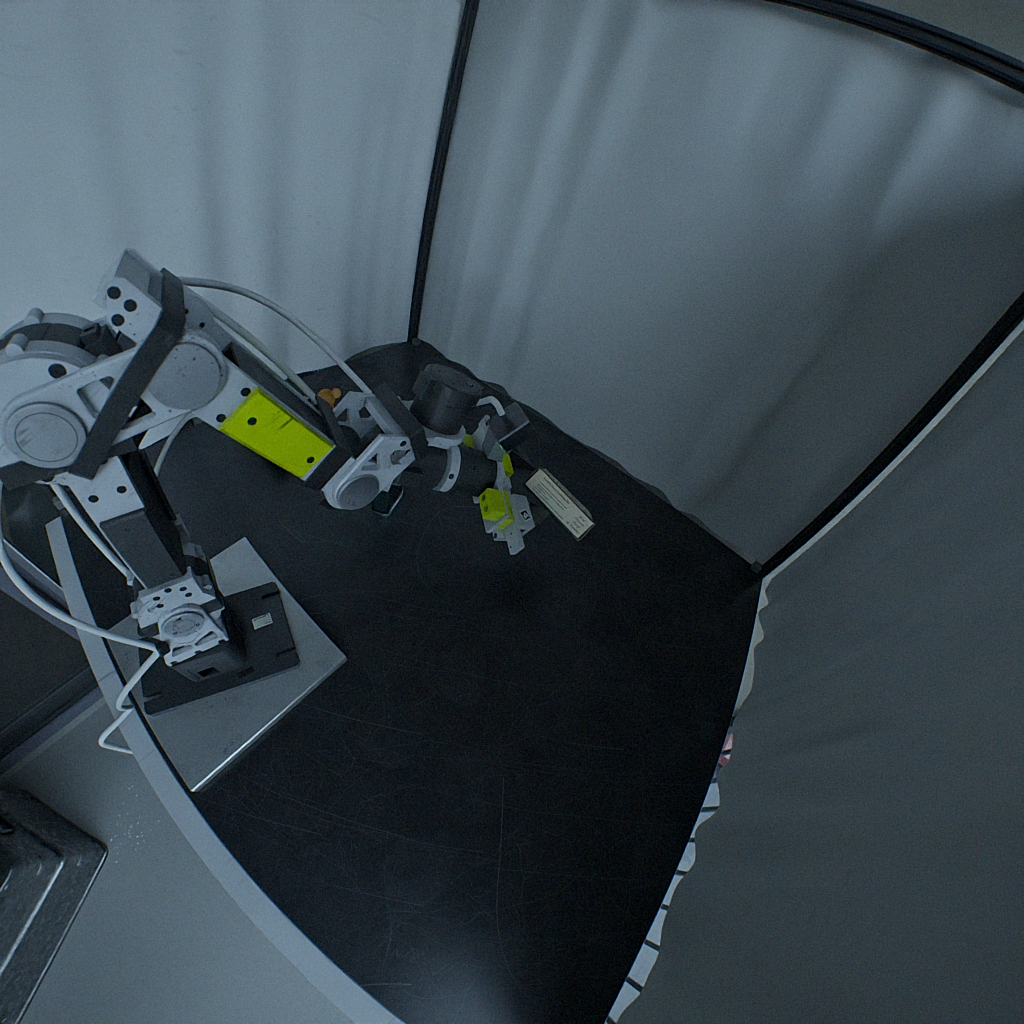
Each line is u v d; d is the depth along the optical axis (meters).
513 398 0.956
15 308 0.278
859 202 0.357
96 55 0.195
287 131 0.439
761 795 0.351
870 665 0.317
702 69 0.367
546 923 0.283
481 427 0.491
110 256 0.347
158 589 0.236
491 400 0.382
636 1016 0.208
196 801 0.277
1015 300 0.272
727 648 0.601
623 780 0.419
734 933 0.217
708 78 0.371
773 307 0.528
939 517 0.331
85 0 0.156
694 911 0.274
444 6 0.431
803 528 0.669
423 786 0.369
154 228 0.383
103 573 0.396
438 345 1.028
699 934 0.244
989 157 0.225
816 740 0.331
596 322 0.729
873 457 0.521
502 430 0.416
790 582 0.653
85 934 0.412
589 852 0.348
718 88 0.374
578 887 0.317
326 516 0.587
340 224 0.640
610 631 0.577
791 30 0.277
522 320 0.845
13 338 0.098
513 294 0.811
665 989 0.220
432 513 0.649
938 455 0.382
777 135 0.374
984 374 0.337
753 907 0.225
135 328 0.133
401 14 0.399
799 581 0.623
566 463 0.832
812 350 0.515
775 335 0.546
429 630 0.509
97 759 0.690
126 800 0.659
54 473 0.137
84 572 0.384
